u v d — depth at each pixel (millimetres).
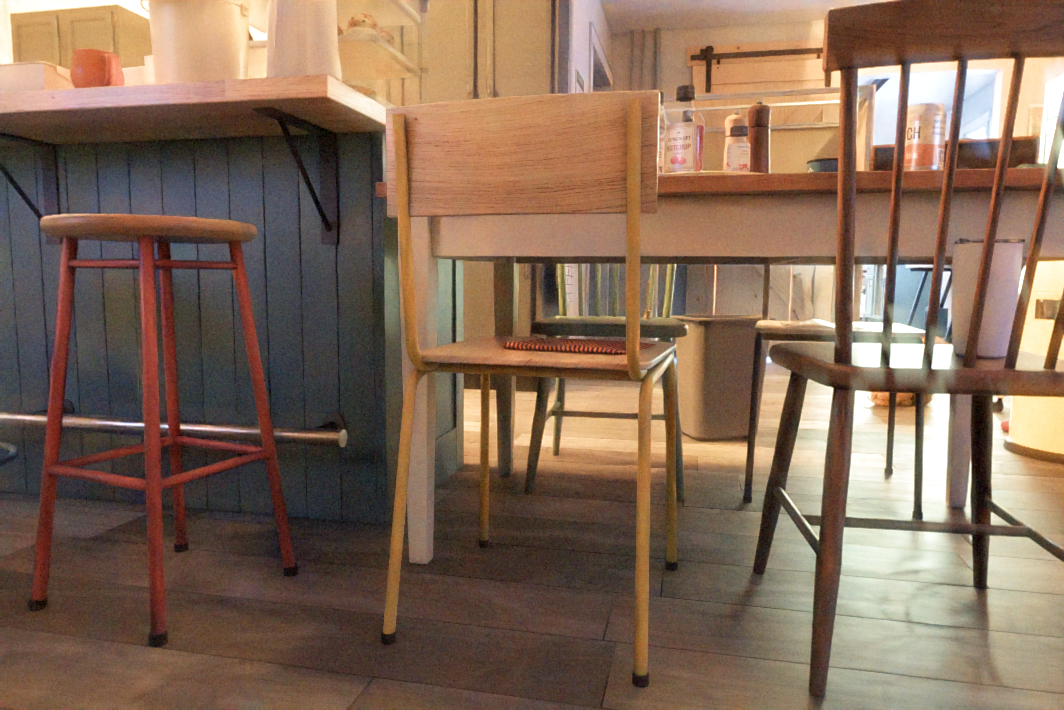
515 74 3712
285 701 968
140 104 1346
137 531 1606
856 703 974
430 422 1405
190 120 1467
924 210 1176
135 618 1199
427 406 1386
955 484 1809
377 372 1622
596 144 970
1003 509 1219
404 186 1053
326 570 1401
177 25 1355
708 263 1896
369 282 1604
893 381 955
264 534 1594
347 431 1653
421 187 1051
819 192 1196
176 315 1720
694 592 1316
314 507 1691
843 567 1436
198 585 1328
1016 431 2418
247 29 1452
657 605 1262
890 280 957
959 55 857
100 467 1812
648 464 1027
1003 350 1081
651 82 5522
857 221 1200
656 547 1535
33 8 4659
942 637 1157
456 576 1378
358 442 1649
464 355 1109
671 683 1018
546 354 1133
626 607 1253
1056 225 1138
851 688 1010
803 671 1053
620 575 1390
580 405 3253
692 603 1271
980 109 7049
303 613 1222
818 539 1072
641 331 1832
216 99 1311
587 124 970
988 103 6857
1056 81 4234
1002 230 1155
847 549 1532
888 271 956
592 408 3176
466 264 3555
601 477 2074
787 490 1959
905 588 1340
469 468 2160
